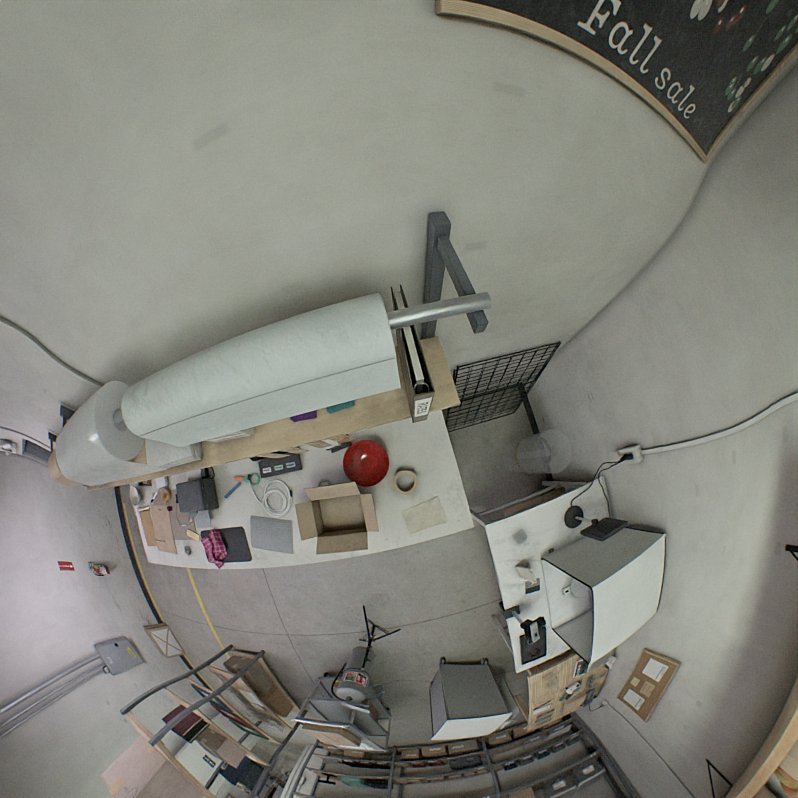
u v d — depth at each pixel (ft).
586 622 3.058
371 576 6.034
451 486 3.773
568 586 3.560
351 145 0.867
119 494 6.471
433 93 0.631
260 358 1.061
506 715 2.403
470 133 0.878
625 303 2.841
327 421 2.468
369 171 1.036
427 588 5.911
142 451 2.434
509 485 6.508
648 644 1.652
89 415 0.903
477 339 3.432
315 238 1.366
